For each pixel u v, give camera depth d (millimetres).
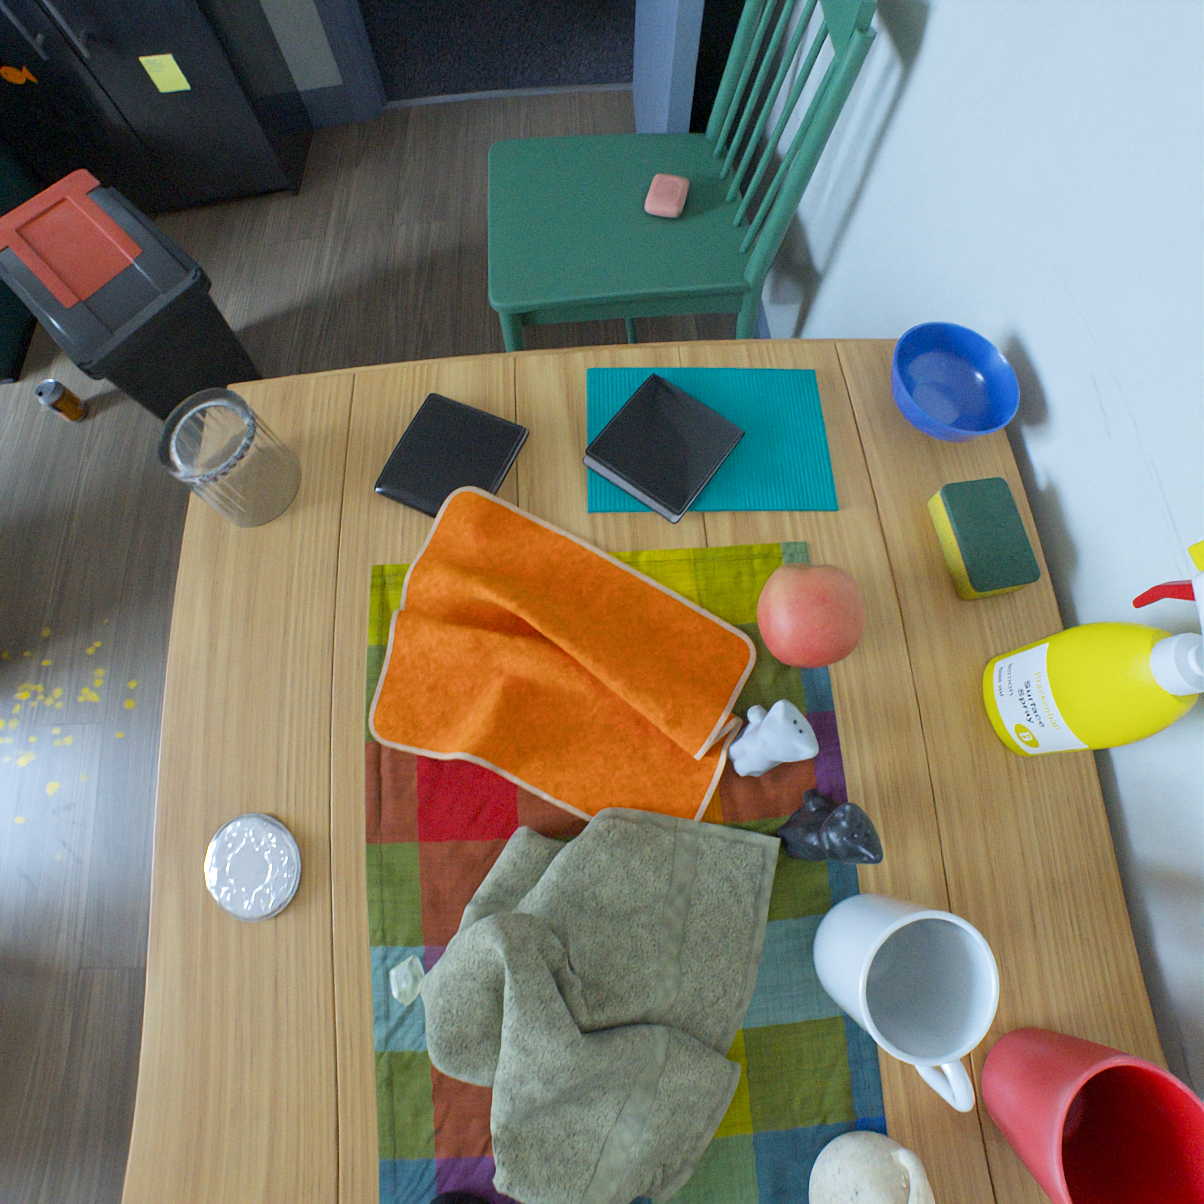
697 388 562
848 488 537
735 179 982
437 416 539
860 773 463
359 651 491
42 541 1313
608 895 420
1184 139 359
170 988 408
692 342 617
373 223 1608
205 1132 379
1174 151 366
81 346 934
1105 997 408
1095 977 413
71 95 1279
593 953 405
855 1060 398
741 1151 380
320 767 462
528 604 476
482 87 1809
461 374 571
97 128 1353
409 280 1538
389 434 552
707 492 530
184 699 476
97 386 1449
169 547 1308
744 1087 393
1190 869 395
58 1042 996
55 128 1341
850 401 568
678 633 494
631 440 528
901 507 532
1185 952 400
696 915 427
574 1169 354
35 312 978
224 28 1242
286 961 417
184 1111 383
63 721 1183
